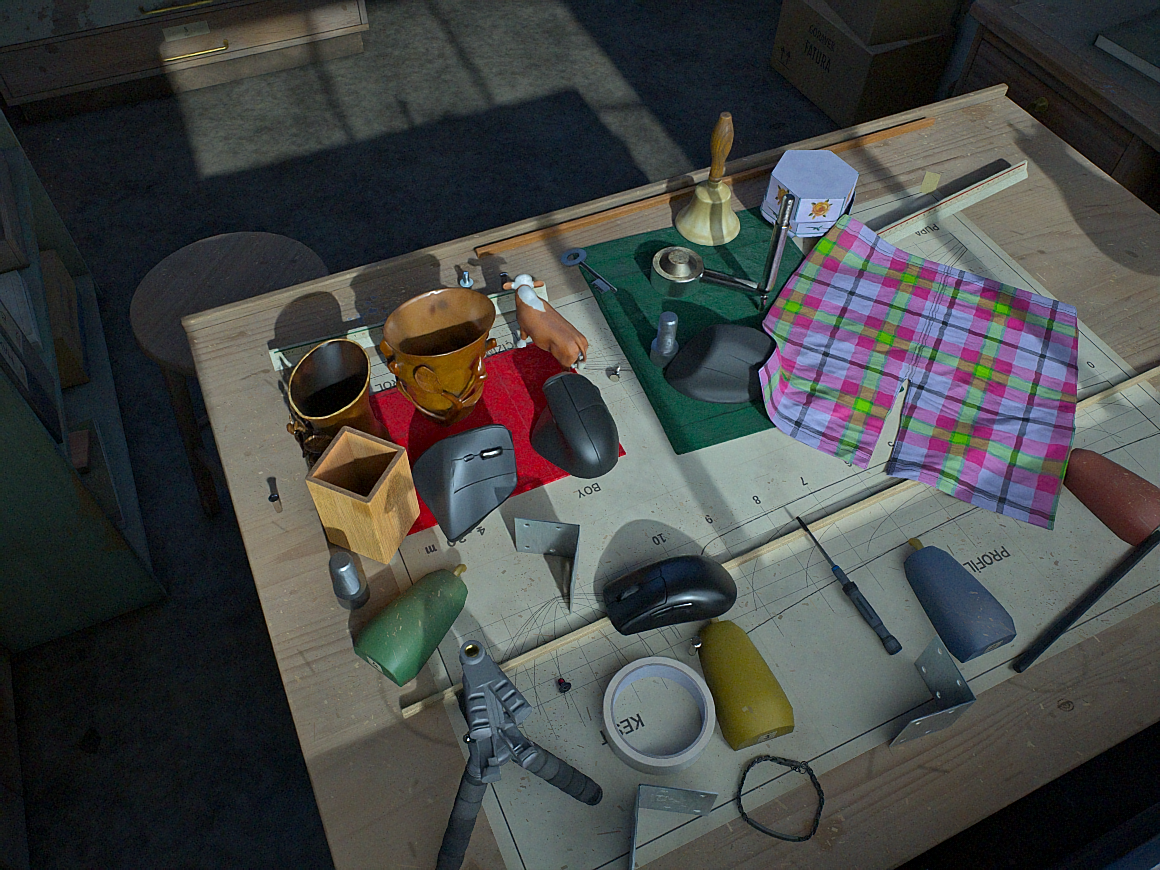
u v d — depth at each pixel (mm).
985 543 880
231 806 1588
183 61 2784
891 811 728
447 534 857
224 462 923
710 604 795
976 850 1566
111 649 1760
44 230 2135
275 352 988
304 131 2785
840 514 887
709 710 750
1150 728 1701
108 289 2356
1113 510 881
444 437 942
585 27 3183
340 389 894
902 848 711
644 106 2898
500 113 2861
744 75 3017
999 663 806
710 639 788
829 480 922
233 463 922
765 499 907
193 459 1774
